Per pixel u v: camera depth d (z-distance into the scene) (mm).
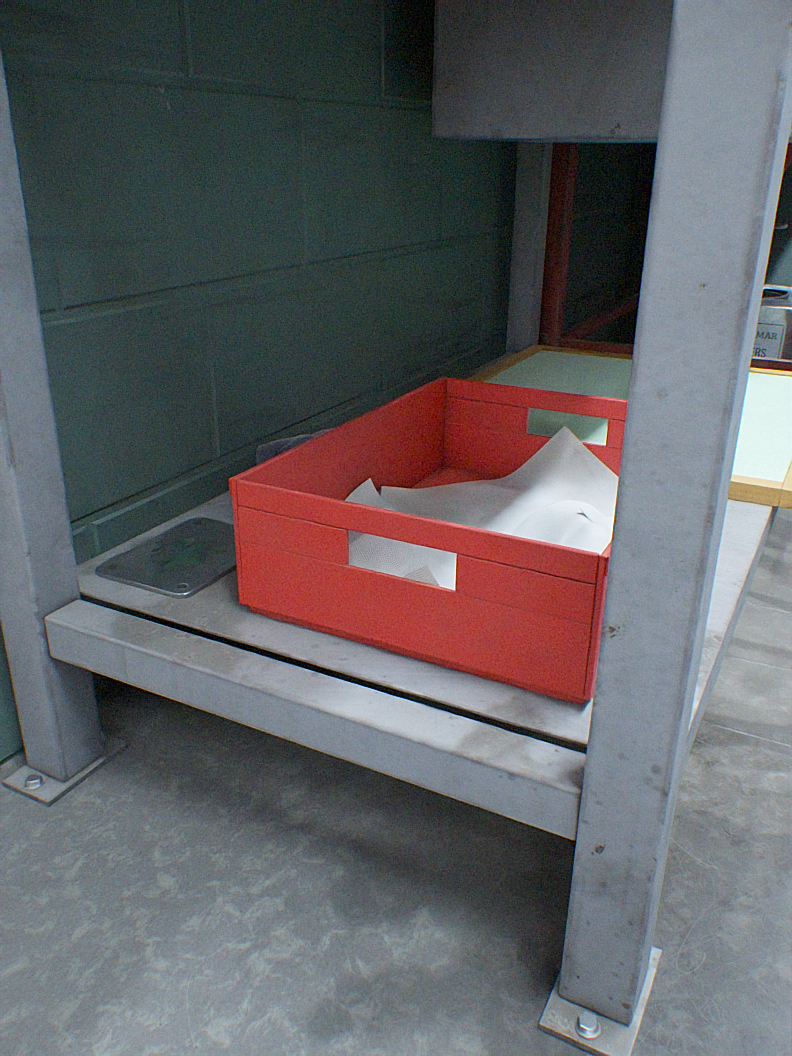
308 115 1070
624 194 2377
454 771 589
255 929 668
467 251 1552
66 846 746
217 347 1003
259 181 1011
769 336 1699
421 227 1382
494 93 1132
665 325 422
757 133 377
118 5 790
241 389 1057
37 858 733
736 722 915
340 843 751
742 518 950
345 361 1257
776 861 736
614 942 568
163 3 835
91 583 798
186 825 770
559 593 596
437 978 629
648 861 534
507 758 576
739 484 991
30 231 754
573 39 1067
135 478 926
